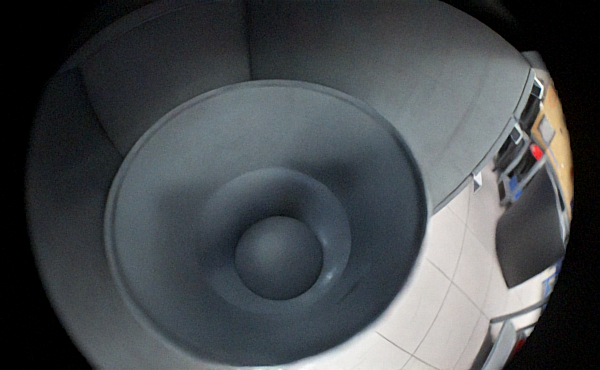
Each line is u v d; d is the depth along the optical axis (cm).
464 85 11.4
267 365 5.4
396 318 49.6
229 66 38.8
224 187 38.3
